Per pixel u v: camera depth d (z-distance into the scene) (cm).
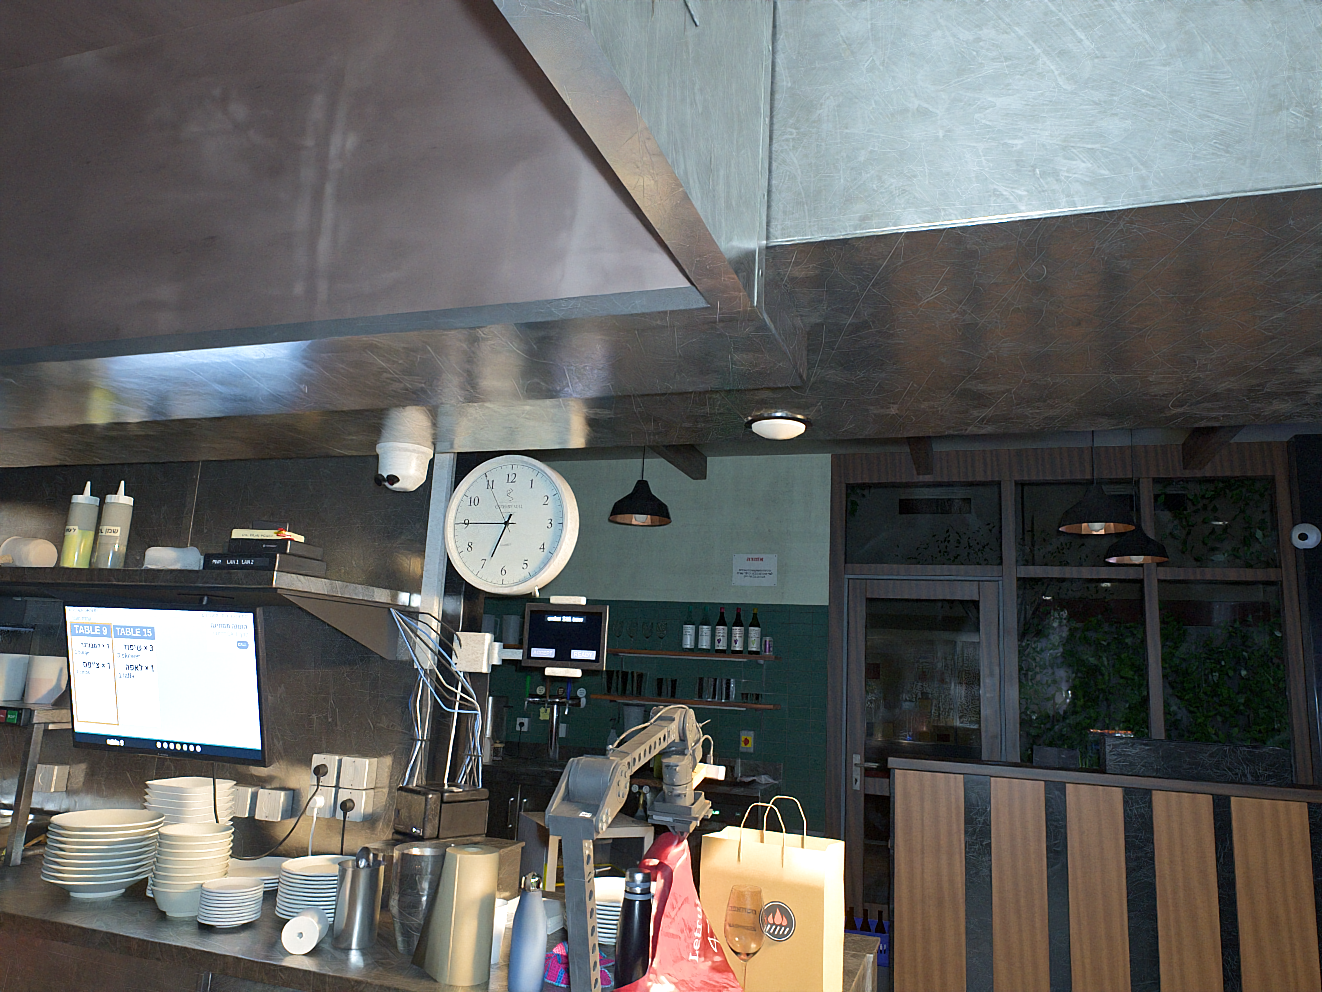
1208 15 100.9
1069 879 349.2
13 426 191.4
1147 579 530.6
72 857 225.8
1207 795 340.0
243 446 239.4
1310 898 324.1
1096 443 548.0
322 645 282.6
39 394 165.3
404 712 268.8
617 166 78.2
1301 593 500.4
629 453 634.8
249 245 139.4
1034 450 564.6
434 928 187.8
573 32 62.0
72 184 155.5
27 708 261.8
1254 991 324.1
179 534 310.0
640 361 130.9
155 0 147.4
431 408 193.8
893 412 179.5
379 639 265.8
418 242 128.9
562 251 120.8
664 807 174.5
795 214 112.4
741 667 597.6
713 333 118.7
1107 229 104.6
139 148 151.7
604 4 64.2
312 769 269.0
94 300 148.2
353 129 137.0
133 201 149.7
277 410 167.8
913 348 144.8
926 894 364.2
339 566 286.3
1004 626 550.7
